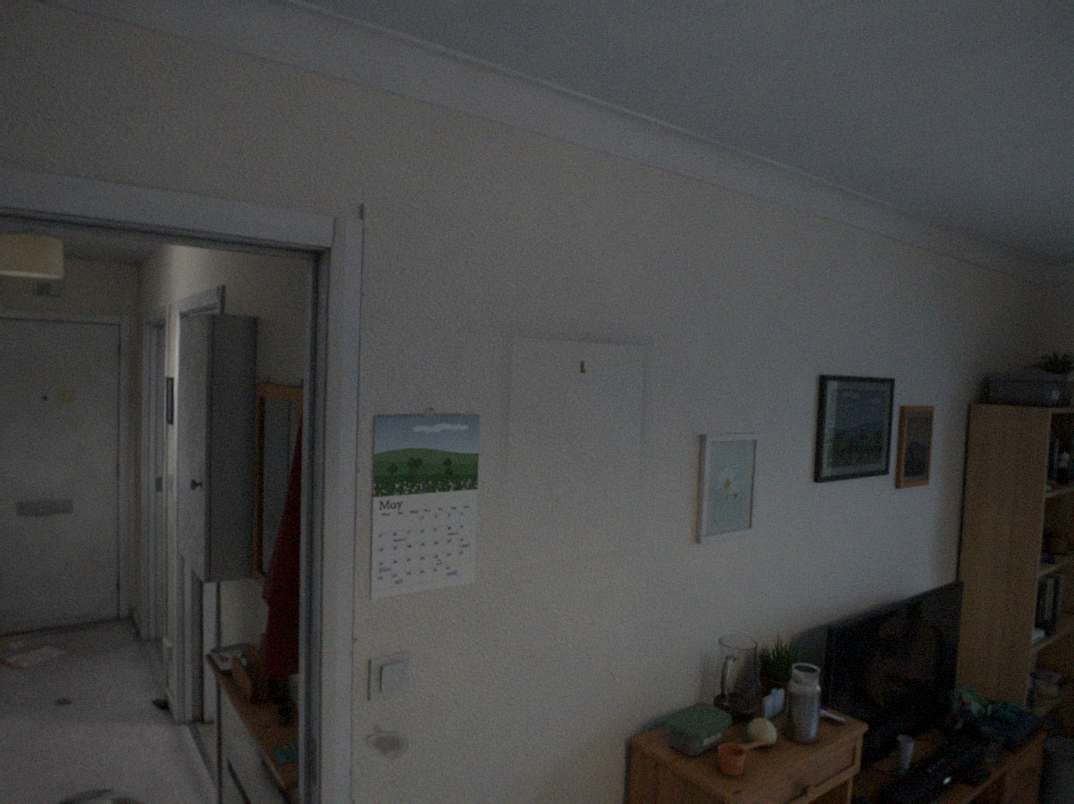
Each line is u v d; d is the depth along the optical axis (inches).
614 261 67.30
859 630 84.24
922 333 105.22
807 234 85.91
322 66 49.40
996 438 111.99
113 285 179.01
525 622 63.38
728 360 78.16
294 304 73.85
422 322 55.65
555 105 60.80
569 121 62.55
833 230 89.30
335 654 52.15
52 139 40.35
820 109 60.80
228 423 84.20
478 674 60.65
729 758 64.34
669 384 72.73
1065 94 54.13
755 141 70.09
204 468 83.01
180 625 131.11
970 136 65.05
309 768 53.77
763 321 81.55
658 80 56.48
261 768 79.15
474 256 58.12
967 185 81.10
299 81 48.81
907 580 106.94
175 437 129.68
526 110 59.85
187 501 91.93
